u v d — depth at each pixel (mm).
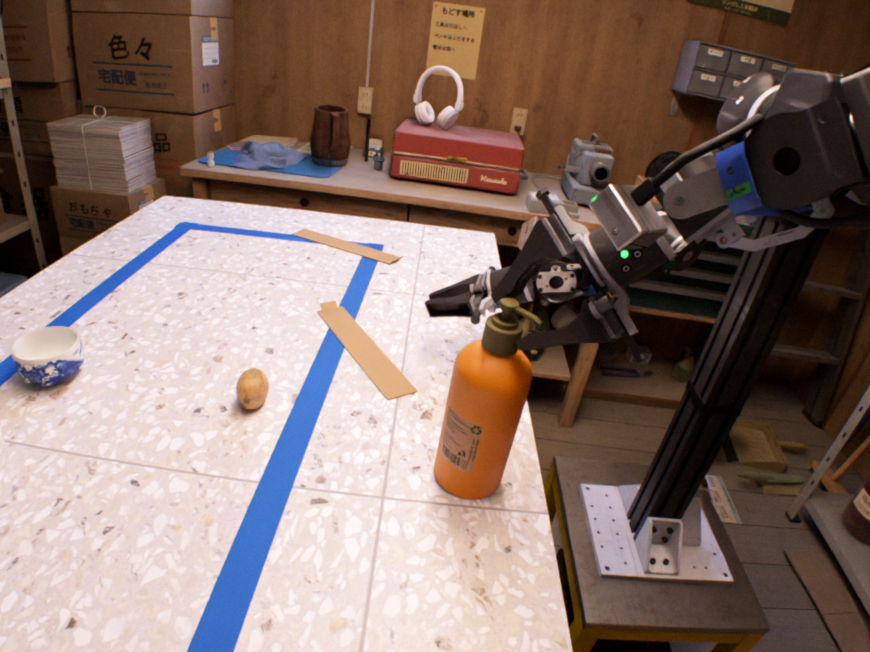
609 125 1837
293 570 458
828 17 1579
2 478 485
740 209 345
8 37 1414
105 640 371
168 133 1615
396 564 478
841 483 1742
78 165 1468
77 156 1457
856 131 281
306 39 1763
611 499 942
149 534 465
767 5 1583
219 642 389
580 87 1781
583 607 753
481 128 1879
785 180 316
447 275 1070
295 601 431
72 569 418
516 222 1516
